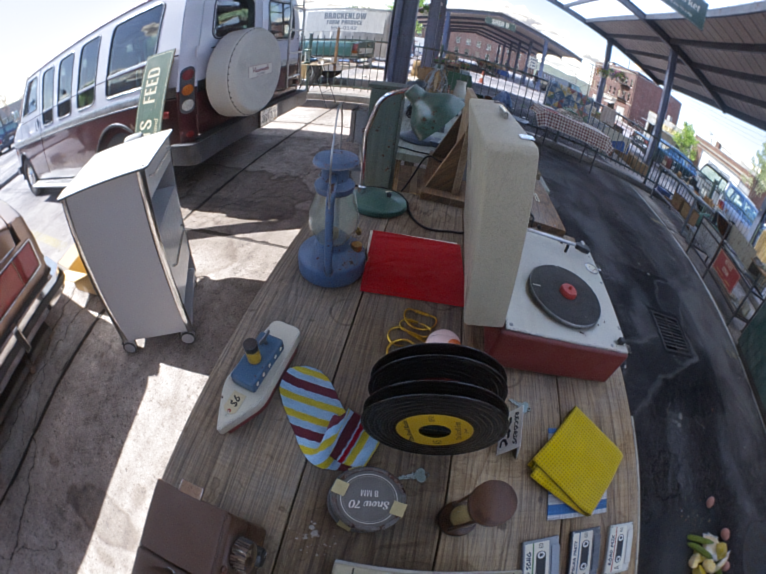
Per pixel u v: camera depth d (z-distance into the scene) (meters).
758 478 0.665
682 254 2.954
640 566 0.606
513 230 0.372
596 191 3.663
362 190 0.870
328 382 0.494
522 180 0.328
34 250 0.814
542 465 0.399
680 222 4.061
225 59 1.493
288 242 1.982
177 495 0.199
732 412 1.165
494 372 0.347
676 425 1.188
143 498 0.776
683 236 3.524
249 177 2.602
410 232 0.819
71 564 0.372
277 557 0.297
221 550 0.177
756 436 0.926
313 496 0.362
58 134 1.652
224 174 2.631
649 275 2.330
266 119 2.472
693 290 2.339
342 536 0.325
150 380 1.171
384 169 1.070
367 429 0.384
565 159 4.511
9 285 0.643
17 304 0.714
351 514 0.311
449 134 1.116
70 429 0.833
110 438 0.904
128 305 1.078
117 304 1.047
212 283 1.657
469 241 0.503
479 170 0.366
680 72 5.155
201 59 1.480
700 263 2.960
